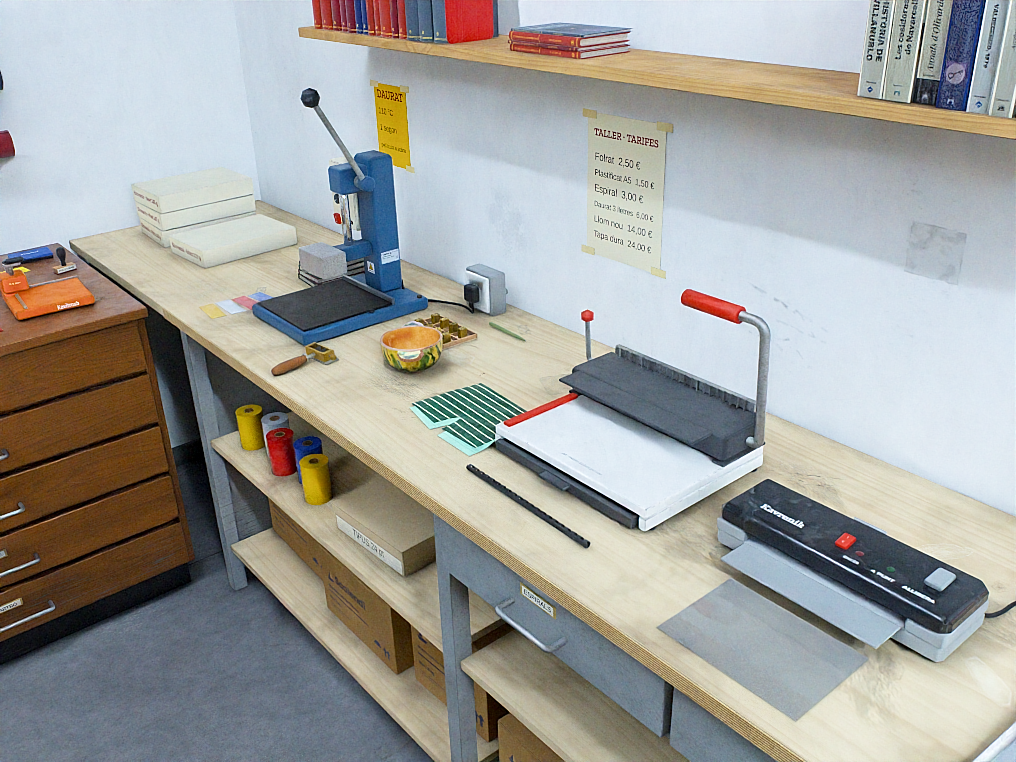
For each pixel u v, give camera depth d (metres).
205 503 3.141
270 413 2.417
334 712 2.294
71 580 2.471
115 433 2.416
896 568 1.214
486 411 1.789
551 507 1.501
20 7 2.600
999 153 1.312
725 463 1.511
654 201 1.840
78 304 2.343
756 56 1.567
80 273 2.590
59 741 2.233
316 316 2.160
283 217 3.023
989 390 1.429
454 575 1.587
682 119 1.728
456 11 1.873
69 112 2.770
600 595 1.304
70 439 2.345
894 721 1.086
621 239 1.943
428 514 2.040
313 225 2.933
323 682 2.385
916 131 1.395
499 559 1.426
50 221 2.835
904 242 1.463
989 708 1.099
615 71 1.537
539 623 1.419
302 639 2.531
